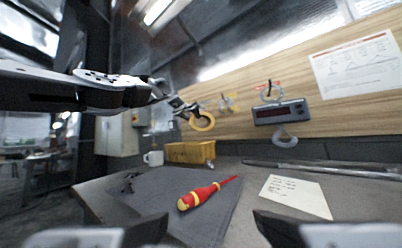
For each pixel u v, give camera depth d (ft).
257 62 1.945
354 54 1.329
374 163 1.228
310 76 1.538
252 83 1.965
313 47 1.544
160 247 0.443
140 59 4.879
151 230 0.251
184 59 3.274
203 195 0.700
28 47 13.877
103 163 6.316
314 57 1.528
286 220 0.228
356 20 1.342
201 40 2.869
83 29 6.706
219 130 2.257
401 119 1.122
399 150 1.212
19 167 13.152
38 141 23.753
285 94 1.682
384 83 1.195
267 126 1.783
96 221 0.665
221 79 2.323
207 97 2.488
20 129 22.204
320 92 1.469
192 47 3.076
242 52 2.295
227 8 2.580
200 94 2.607
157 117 3.815
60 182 5.542
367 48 1.277
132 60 5.347
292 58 1.668
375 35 1.253
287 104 1.322
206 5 2.953
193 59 3.067
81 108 0.493
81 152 5.630
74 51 13.568
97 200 0.835
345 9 1.521
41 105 0.393
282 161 1.546
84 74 0.452
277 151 1.828
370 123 1.226
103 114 0.580
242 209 0.632
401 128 1.118
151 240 0.242
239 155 2.167
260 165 1.357
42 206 4.322
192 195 0.675
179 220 0.576
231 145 2.273
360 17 1.440
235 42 2.400
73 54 13.995
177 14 1.929
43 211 3.987
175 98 1.181
